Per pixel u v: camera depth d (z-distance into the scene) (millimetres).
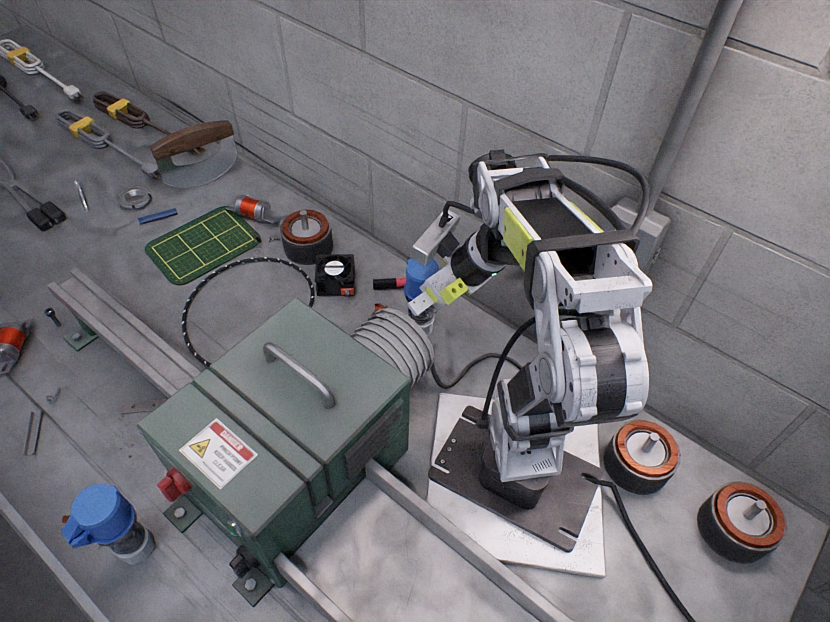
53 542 822
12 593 1632
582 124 812
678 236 821
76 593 784
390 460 865
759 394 895
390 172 1139
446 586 734
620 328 530
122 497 726
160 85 1527
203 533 830
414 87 969
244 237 1162
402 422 808
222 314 1055
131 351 883
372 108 1064
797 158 667
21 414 936
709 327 880
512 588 706
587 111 796
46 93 1438
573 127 824
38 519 840
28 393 958
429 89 951
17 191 1235
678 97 709
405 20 900
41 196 1227
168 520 840
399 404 760
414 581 737
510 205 647
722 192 744
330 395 714
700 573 807
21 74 1483
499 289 1140
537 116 851
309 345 785
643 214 576
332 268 1068
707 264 818
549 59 786
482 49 843
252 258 1125
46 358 997
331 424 718
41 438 912
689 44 667
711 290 839
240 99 1325
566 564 801
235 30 1186
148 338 898
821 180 665
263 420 720
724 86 670
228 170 1284
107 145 1322
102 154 1309
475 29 831
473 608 720
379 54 975
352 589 730
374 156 1142
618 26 705
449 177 1043
